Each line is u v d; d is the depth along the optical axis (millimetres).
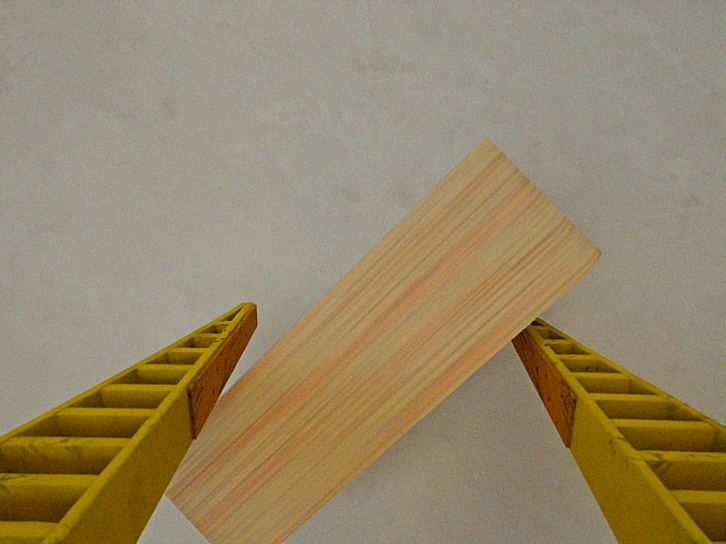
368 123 205
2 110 225
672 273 195
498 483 213
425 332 139
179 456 111
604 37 190
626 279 198
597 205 196
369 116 204
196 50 211
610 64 191
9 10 220
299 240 213
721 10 184
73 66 219
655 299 197
